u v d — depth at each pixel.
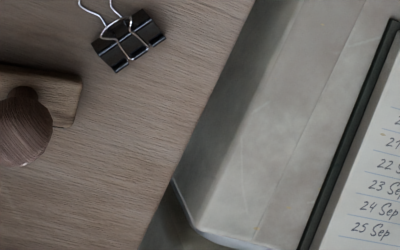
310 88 0.316
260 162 0.314
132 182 0.293
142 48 0.278
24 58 0.266
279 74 0.309
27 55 0.266
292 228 0.327
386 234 0.330
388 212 0.328
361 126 0.321
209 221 0.310
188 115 0.296
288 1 0.322
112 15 0.276
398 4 0.325
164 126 0.293
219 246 0.331
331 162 0.328
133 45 0.271
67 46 0.271
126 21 0.272
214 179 0.312
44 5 0.265
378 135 0.317
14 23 0.262
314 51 0.313
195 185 0.330
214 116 0.348
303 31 0.309
